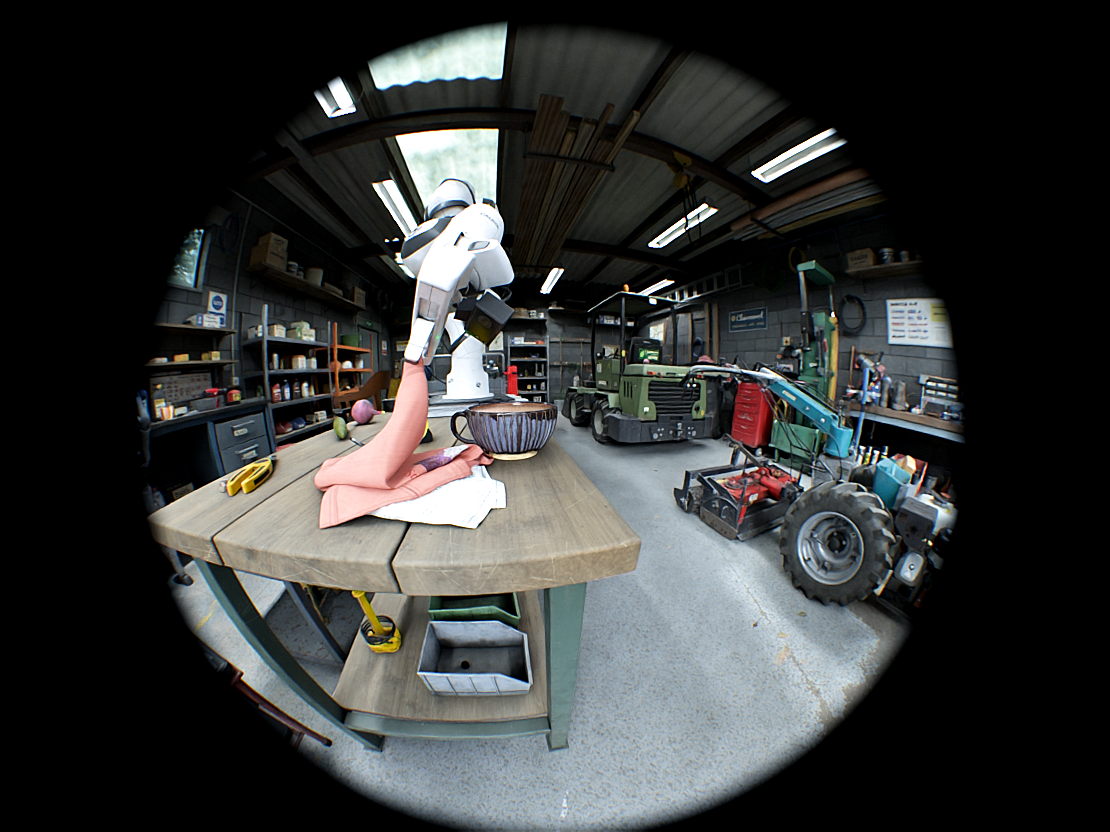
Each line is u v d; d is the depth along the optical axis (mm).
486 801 225
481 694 399
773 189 1657
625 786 263
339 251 2896
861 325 1509
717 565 1092
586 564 184
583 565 184
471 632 518
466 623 508
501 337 6129
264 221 1274
